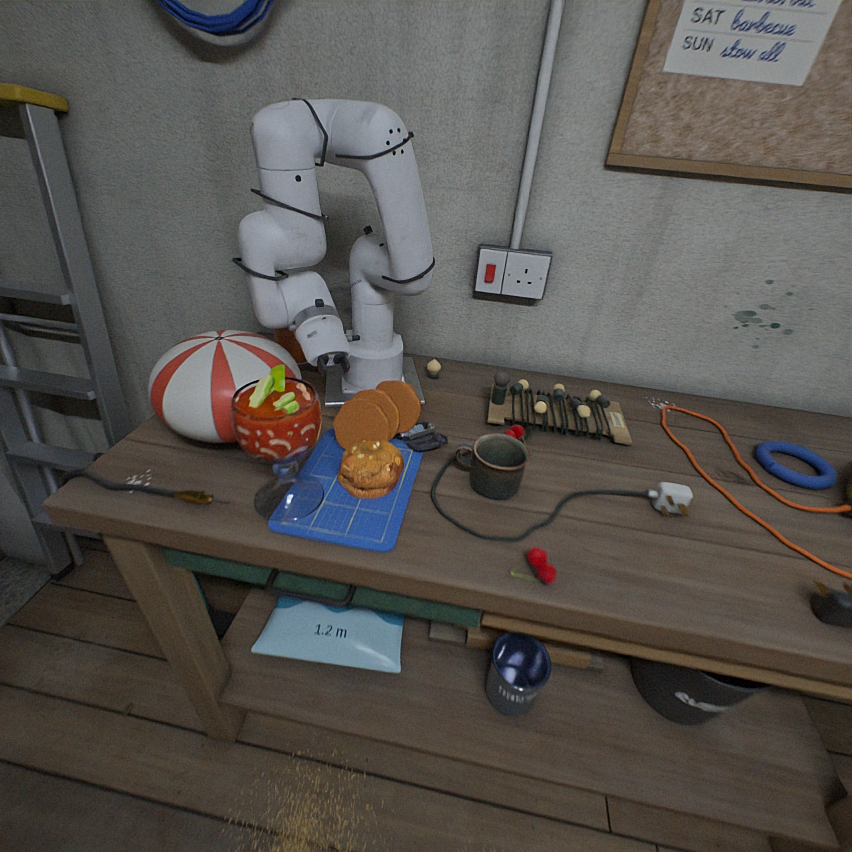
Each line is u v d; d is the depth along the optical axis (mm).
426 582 550
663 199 800
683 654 619
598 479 727
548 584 544
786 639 515
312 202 622
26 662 1233
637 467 761
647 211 815
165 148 899
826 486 738
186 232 991
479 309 974
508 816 1035
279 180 587
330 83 789
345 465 629
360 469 616
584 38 699
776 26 648
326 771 1080
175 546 602
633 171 785
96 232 1029
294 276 698
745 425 900
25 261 1107
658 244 842
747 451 824
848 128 697
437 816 1026
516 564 575
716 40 667
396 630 1092
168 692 1197
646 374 991
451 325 1006
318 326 683
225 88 822
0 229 1068
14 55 852
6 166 978
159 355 1200
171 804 1012
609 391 976
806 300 852
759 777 945
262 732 1137
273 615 1101
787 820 888
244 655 1075
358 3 722
